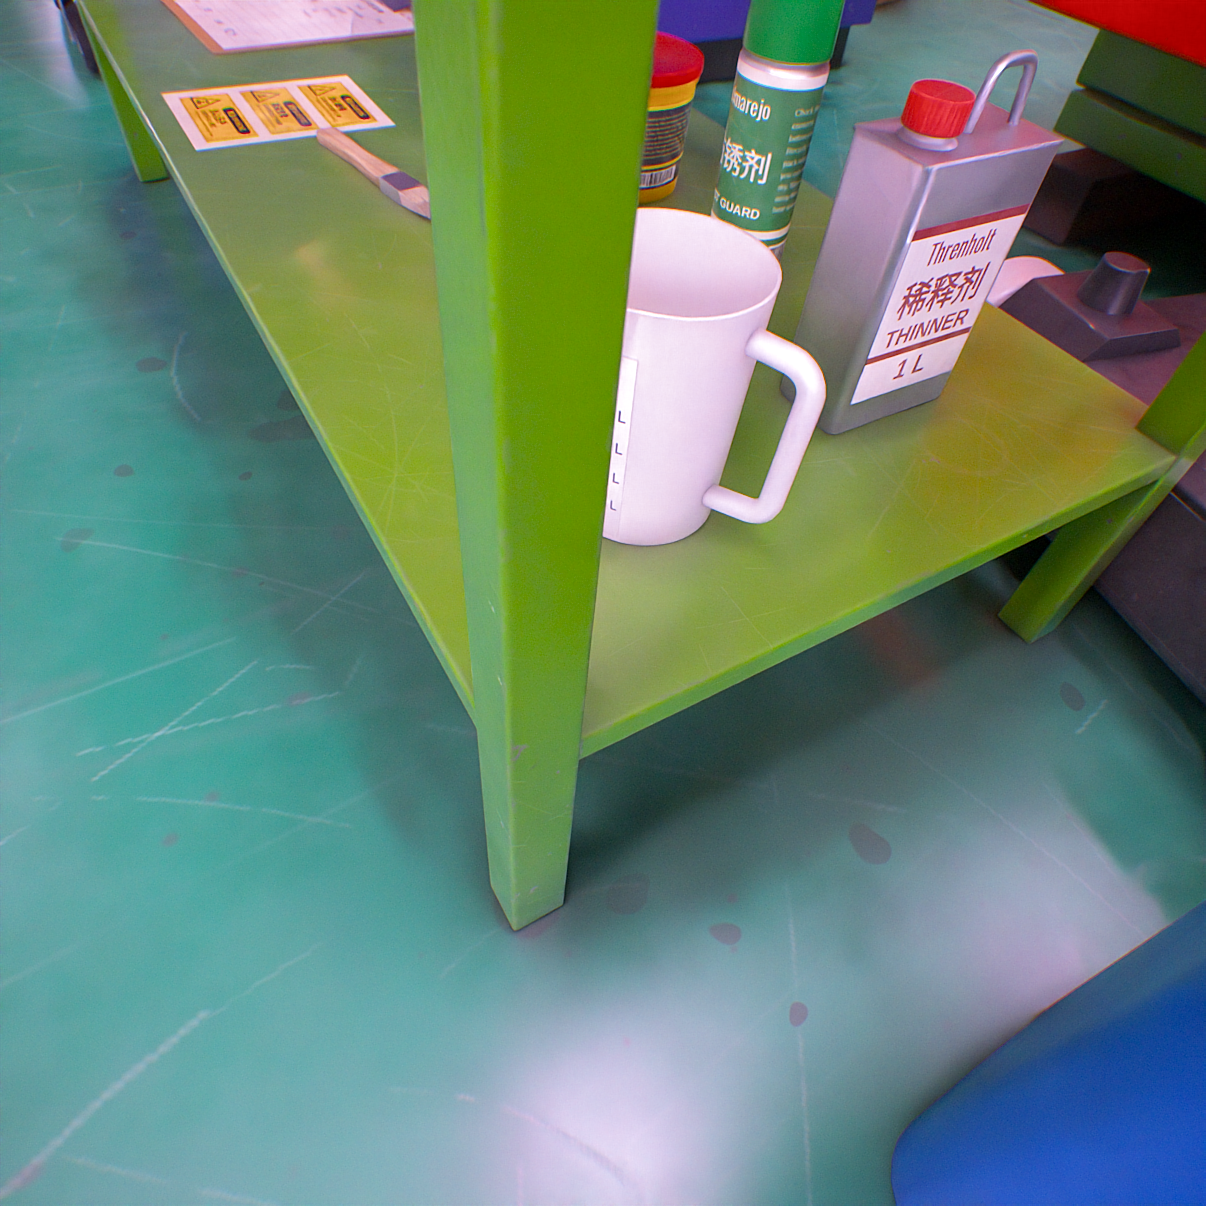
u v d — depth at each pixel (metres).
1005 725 0.685
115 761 0.598
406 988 0.515
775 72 0.545
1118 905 0.590
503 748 0.357
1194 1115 0.225
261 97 0.843
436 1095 0.479
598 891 0.565
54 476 0.780
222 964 0.516
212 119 0.799
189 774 0.596
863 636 0.735
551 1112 0.479
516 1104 0.480
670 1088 0.492
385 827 0.582
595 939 0.544
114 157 1.219
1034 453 0.560
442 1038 0.499
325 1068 0.484
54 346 0.911
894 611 0.758
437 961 0.527
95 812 0.572
